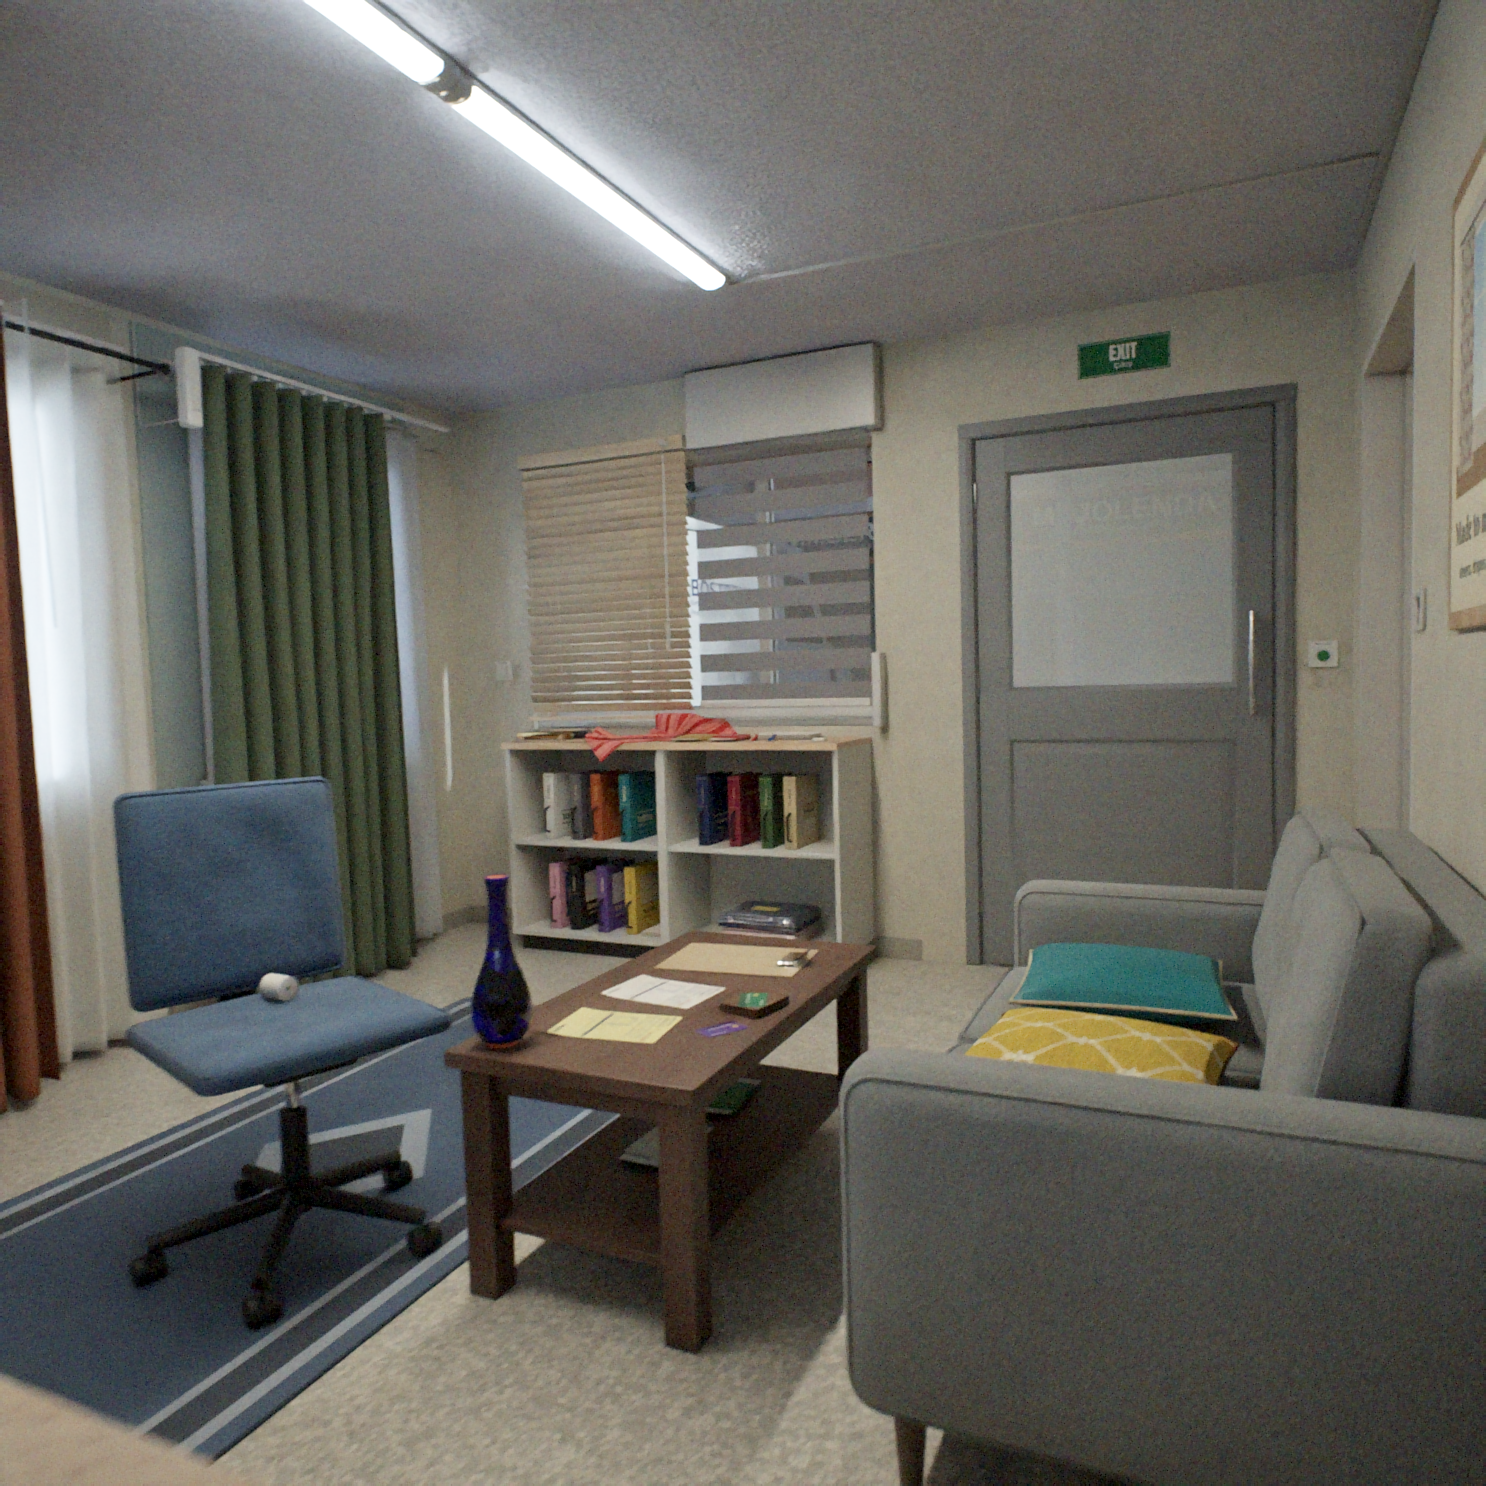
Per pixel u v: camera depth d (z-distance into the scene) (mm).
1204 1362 1173
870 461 4227
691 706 4355
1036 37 2076
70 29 1968
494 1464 1485
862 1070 1350
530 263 3115
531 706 4676
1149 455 3611
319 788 2329
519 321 3606
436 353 3925
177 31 1982
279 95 2204
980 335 3817
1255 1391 1152
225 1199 2275
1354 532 3356
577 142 2428
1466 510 1680
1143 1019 1917
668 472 4336
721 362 4133
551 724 4739
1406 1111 1152
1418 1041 1185
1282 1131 1142
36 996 2939
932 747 3989
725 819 4171
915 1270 1308
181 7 1914
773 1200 2217
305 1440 1543
